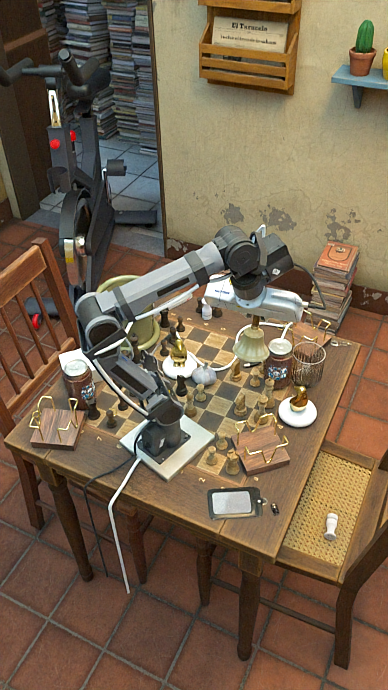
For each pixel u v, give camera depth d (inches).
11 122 124.45
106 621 69.11
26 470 67.32
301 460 50.07
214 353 60.12
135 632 68.11
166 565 74.03
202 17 89.57
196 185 109.54
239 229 40.46
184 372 57.06
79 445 51.84
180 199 113.26
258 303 44.81
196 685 63.84
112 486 48.62
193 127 102.15
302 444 51.32
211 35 90.19
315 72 87.23
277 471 49.31
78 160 160.21
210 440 51.25
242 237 39.49
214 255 39.40
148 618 69.25
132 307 39.30
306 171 97.86
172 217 116.97
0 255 126.79
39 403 51.92
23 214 136.33
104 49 157.87
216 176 106.34
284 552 55.58
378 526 50.35
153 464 49.46
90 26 150.01
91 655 66.37
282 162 98.78
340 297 99.60
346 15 80.65
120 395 42.47
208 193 109.46
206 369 56.02
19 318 110.86
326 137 92.69
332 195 98.48
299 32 84.73
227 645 66.80
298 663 65.22
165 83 99.26
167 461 49.65
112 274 120.59
